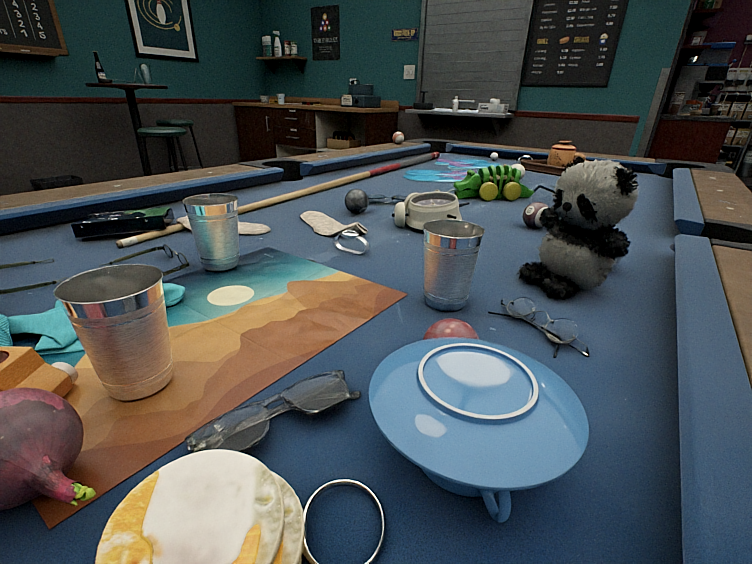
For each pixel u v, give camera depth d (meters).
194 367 0.394
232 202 0.566
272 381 0.378
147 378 0.341
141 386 0.341
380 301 0.531
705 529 0.215
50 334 0.413
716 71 4.114
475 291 0.570
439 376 0.278
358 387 0.375
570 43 3.115
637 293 0.579
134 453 0.299
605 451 0.315
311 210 0.940
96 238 0.724
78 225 0.689
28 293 0.526
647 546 0.248
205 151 4.559
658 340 0.465
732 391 0.320
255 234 0.763
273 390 0.368
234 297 0.530
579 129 3.293
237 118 4.666
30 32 3.089
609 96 3.103
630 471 0.298
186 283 0.564
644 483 0.289
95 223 0.696
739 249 0.638
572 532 0.255
